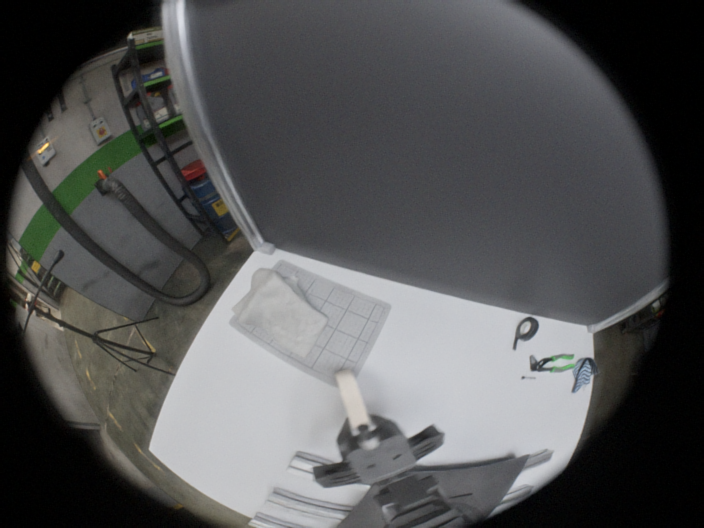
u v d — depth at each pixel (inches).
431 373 11.04
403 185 8.33
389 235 11.68
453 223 8.96
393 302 15.17
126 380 22.39
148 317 38.06
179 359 31.87
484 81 2.99
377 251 13.56
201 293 42.85
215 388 10.02
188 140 39.28
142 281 30.08
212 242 57.52
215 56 3.88
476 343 12.08
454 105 4.35
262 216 14.87
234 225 58.40
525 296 11.02
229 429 7.76
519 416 6.27
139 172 28.69
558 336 10.21
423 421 8.49
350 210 11.04
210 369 11.04
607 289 4.85
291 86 5.48
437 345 12.47
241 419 8.58
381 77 4.40
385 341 13.06
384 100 5.21
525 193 5.61
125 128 18.26
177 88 4.69
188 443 5.64
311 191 10.76
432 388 10.23
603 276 4.77
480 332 12.65
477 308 14.15
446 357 11.72
